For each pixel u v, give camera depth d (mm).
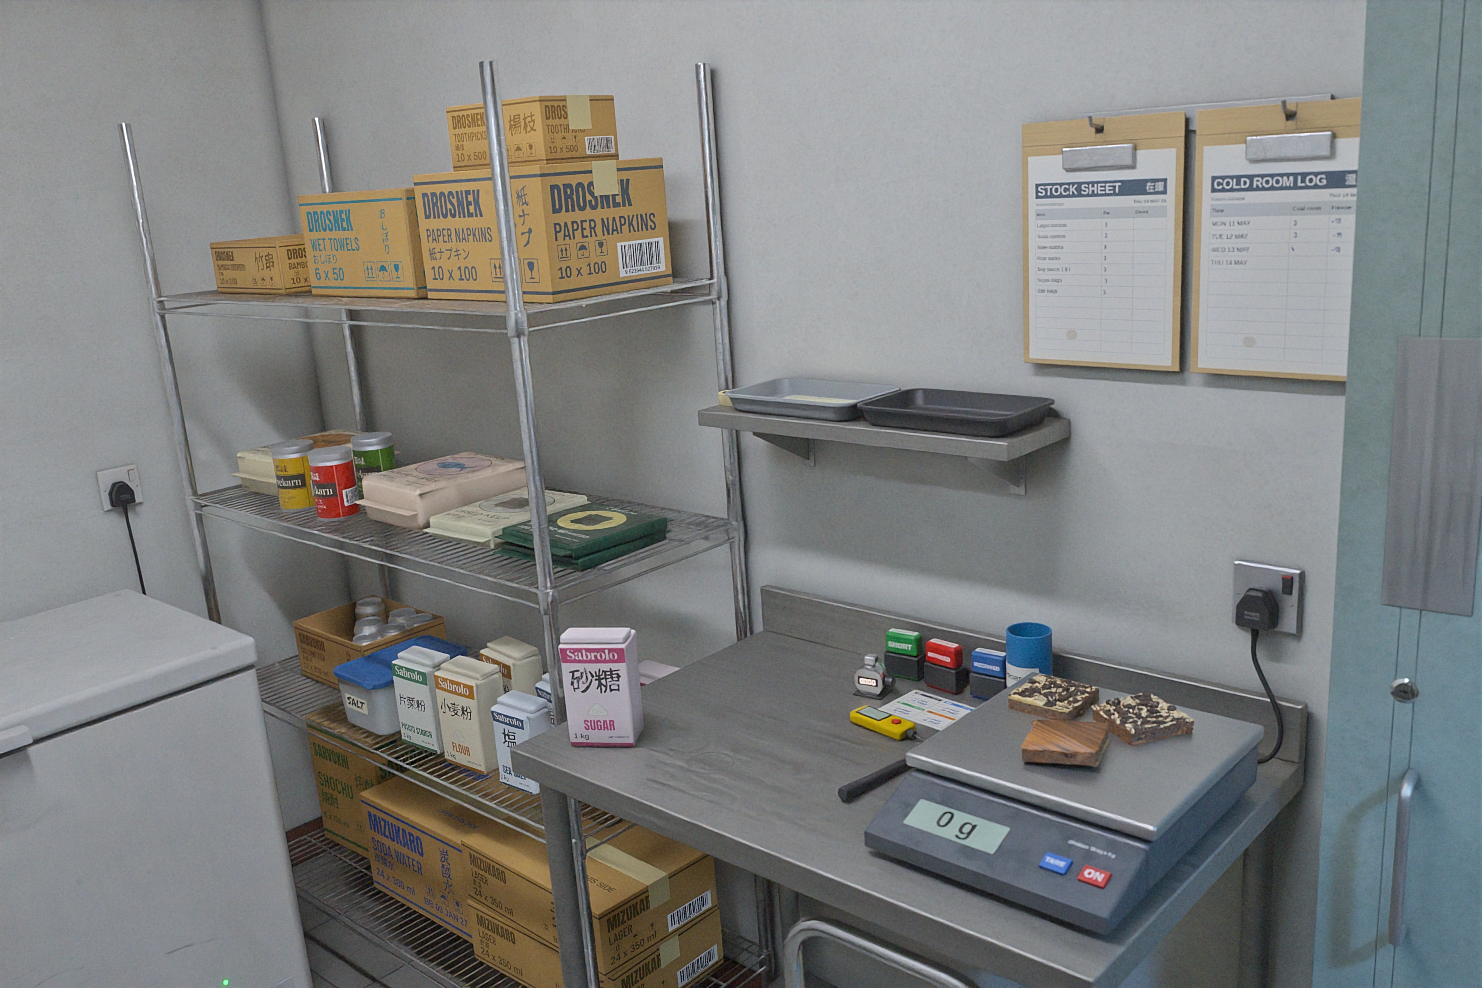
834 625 2140
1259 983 1730
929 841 1460
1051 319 1749
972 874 1408
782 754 1783
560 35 2284
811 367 2079
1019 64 1712
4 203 2577
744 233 2106
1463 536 1370
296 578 3163
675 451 2342
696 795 1684
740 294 2144
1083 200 1678
